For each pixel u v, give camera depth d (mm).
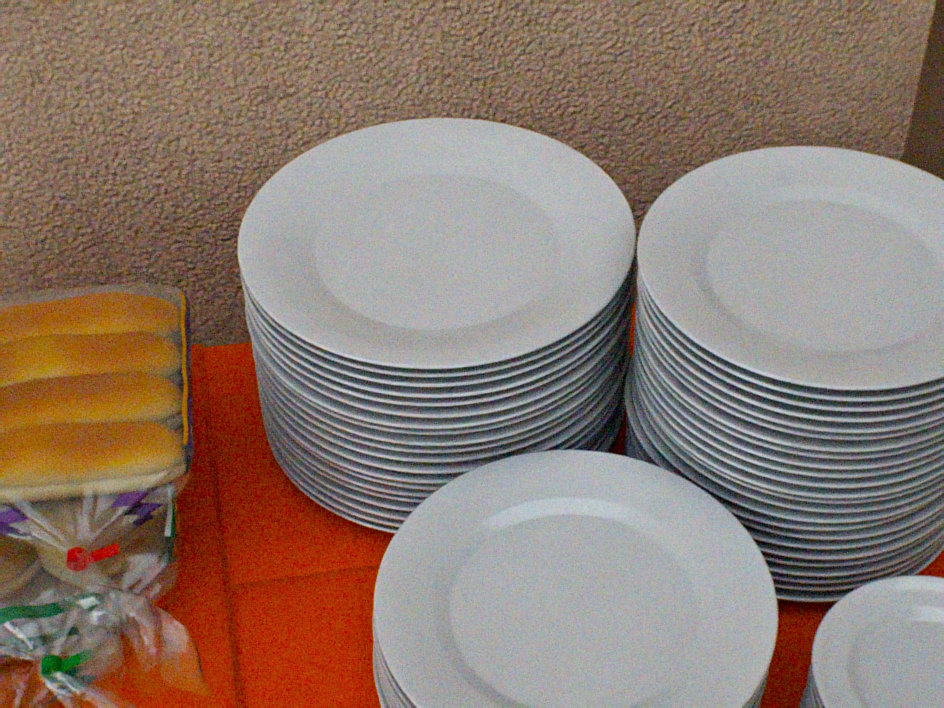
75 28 1493
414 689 1005
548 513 1131
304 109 1591
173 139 1594
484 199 1266
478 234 1233
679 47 1601
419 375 1104
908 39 1632
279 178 1264
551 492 1139
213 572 1232
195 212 1661
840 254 1146
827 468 1077
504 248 1219
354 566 1236
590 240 1211
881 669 1039
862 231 1165
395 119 1614
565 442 1203
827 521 1117
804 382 1025
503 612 1067
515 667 1033
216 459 1325
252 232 1214
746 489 1128
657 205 1168
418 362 1100
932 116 1959
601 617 1063
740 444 1092
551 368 1135
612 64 1604
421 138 1309
